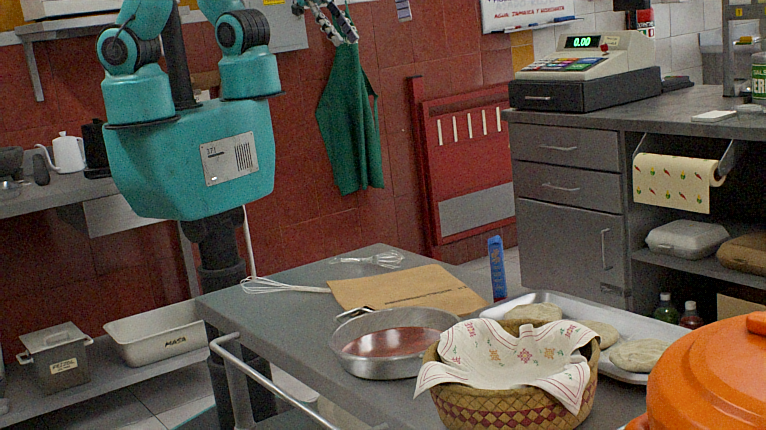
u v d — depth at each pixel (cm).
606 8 473.7
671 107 273.9
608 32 297.9
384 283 156.1
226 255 219.8
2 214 266.6
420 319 131.9
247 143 215.1
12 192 274.5
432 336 128.0
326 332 137.3
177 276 360.2
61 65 322.1
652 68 296.6
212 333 223.6
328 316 144.2
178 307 335.8
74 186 284.5
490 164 435.6
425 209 421.5
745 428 67.4
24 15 300.7
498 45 435.8
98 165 292.5
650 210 281.7
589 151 280.7
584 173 285.0
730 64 277.6
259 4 351.2
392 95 405.3
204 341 317.4
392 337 129.4
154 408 319.6
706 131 241.2
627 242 279.2
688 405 72.2
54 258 331.5
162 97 193.5
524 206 314.4
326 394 122.6
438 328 130.1
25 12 298.2
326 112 386.8
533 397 93.6
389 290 152.1
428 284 152.7
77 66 325.3
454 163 422.8
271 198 378.7
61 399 288.3
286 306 151.5
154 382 342.8
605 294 290.7
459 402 96.4
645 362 109.5
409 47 406.4
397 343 126.9
